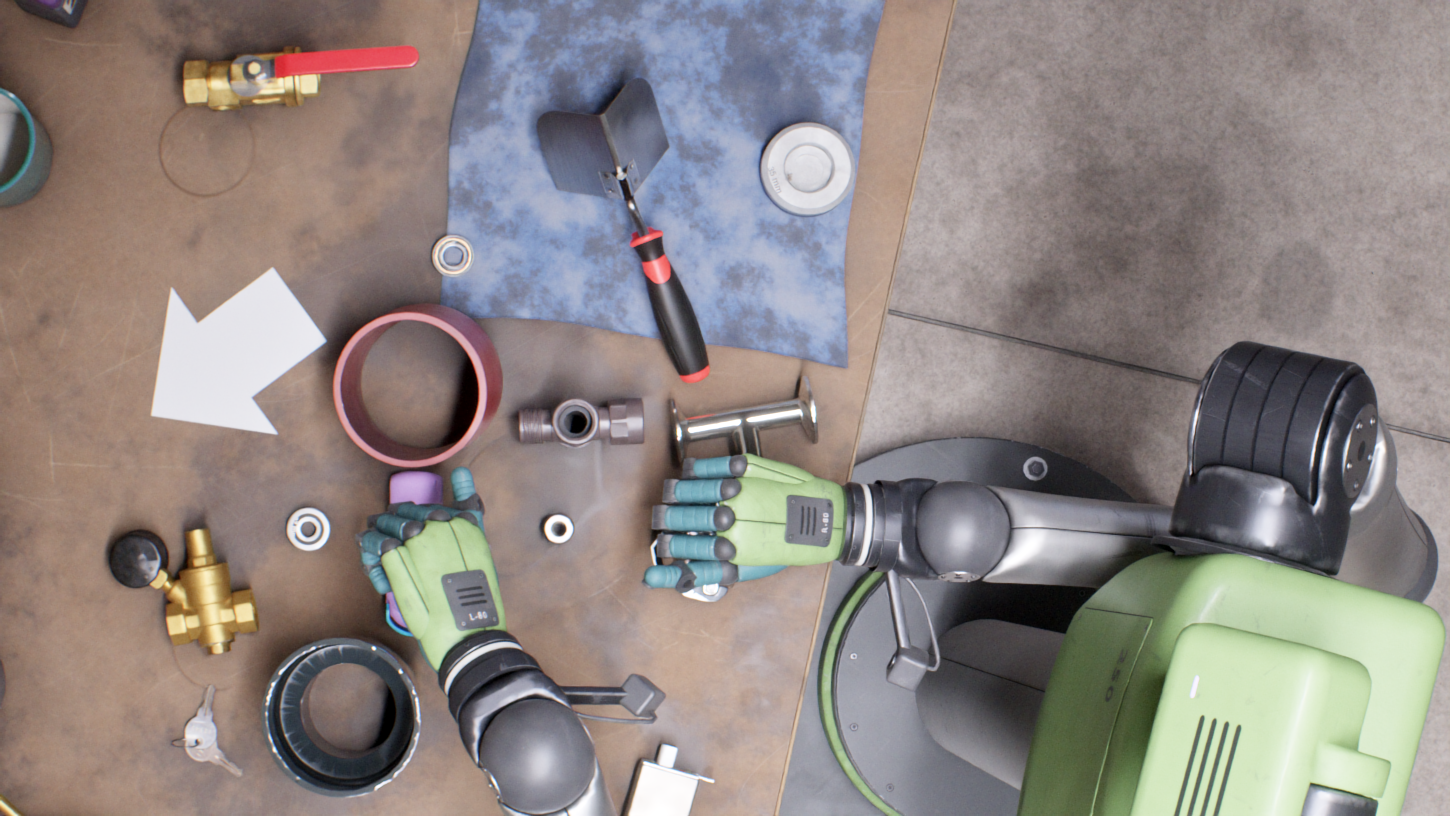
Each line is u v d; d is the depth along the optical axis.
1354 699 1.390
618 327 1.934
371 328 1.804
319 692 1.892
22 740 1.854
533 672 1.673
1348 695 1.384
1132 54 2.941
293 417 1.894
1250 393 1.634
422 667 1.905
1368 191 2.982
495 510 1.918
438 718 1.906
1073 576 1.906
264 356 1.891
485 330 1.920
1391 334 2.982
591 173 1.899
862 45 1.969
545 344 1.927
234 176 1.891
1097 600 1.795
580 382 1.930
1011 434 2.907
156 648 1.873
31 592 1.858
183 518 1.879
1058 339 2.918
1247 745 1.374
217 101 1.850
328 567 1.896
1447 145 3.000
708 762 1.938
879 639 2.735
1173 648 1.421
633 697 1.727
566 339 1.929
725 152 1.951
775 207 1.956
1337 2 2.983
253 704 1.884
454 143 1.917
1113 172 2.934
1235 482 1.625
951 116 2.905
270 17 1.898
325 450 1.898
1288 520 1.617
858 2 1.970
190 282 1.884
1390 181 2.987
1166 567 1.665
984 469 2.853
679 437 1.892
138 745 1.868
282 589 1.890
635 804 1.900
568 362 1.929
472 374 1.917
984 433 2.902
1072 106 2.928
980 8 2.914
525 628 1.919
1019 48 2.920
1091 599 1.817
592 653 1.926
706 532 1.925
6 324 1.860
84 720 1.862
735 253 1.951
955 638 2.657
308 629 1.892
